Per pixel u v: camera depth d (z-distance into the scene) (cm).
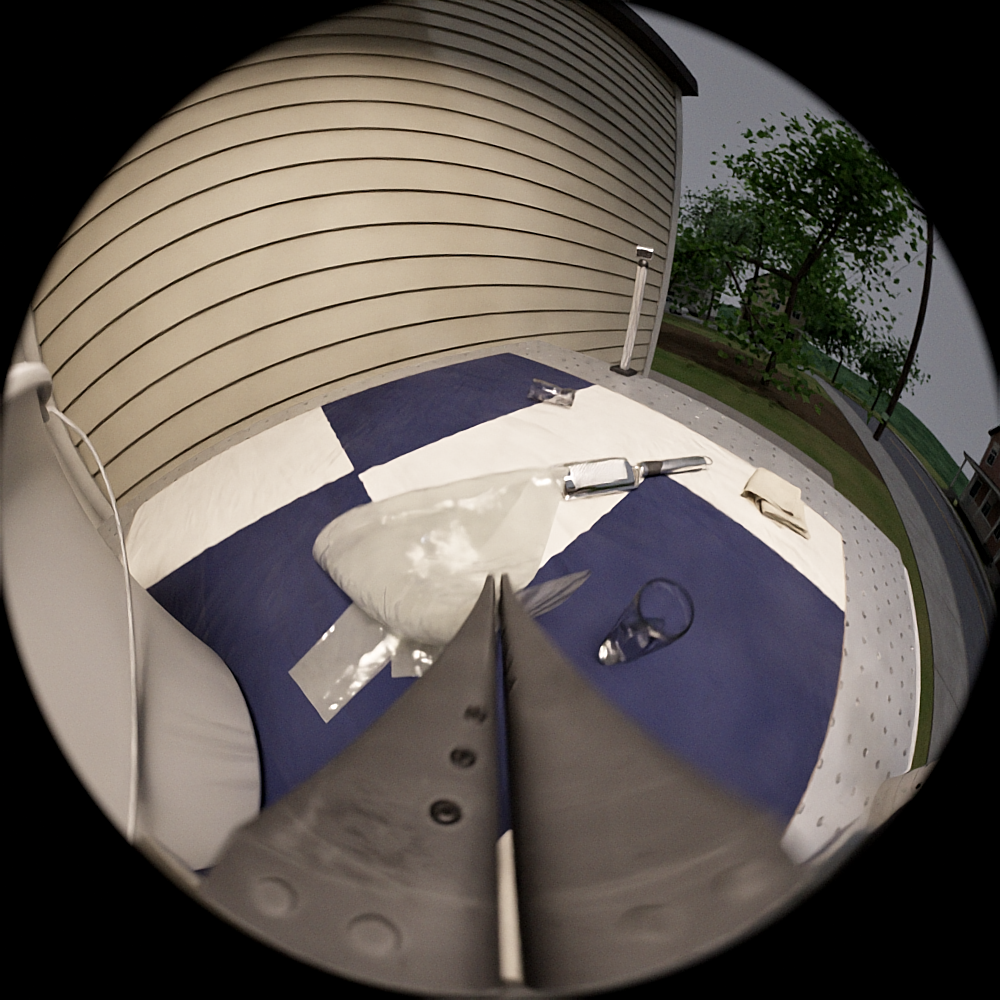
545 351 81.5
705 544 28.0
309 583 23.5
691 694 16.6
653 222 105.3
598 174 70.0
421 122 31.6
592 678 18.6
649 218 101.9
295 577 23.8
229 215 23.7
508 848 9.2
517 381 60.3
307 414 50.2
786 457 45.1
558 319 112.5
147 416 34.1
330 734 14.1
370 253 54.7
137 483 37.4
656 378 308.4
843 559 24.1
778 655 17.2
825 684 13.0
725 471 38.9
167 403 37.8
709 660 18.5
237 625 18.8
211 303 34.7
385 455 38.9
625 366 68.8
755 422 247.9
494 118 37.8
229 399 51.7
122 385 24.5
